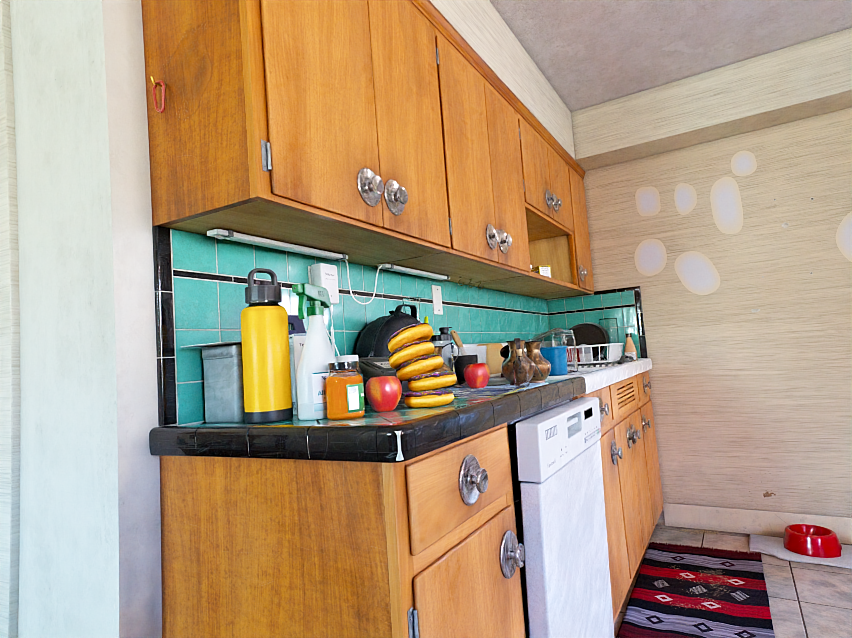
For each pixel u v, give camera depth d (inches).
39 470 44.55
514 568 44.02
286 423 39.32
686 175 119.39
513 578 44.13
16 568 45.19
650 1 85.69
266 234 49.09
